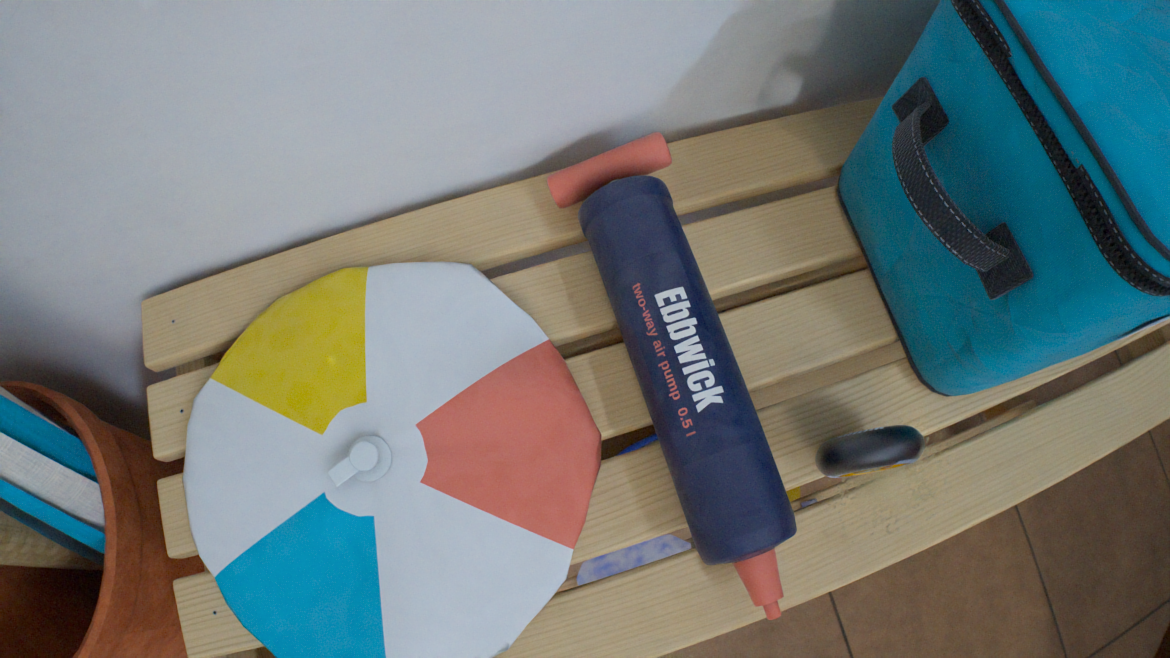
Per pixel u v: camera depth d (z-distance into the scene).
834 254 0.486
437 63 0.382
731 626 0.400
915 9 0.455
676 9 0.398
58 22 0.250
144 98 0.318
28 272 0.405
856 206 0.466
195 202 0.417
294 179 0.437
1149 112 0.244
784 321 0.467
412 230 0.489
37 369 0.530
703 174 0.506
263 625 0.382
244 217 0.454
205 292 0.473
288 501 0.400
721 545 0.365
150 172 0.373
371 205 0.499
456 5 0.344
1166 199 0.230
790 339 0.463
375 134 0.424
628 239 0.419
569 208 0.495
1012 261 0.309
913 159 0.320
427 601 0.381
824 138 0.520
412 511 0.398
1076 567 0.823
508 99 0.436
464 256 0.482
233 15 0.295
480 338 0.443
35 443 0.389
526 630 0.399
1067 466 0.431
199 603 0.398
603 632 0.399
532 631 0.399
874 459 0.368
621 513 0.423
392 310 0.443
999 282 0.318
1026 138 0.280
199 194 0.412
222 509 0.400
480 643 0.384
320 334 0.437
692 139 0.517
